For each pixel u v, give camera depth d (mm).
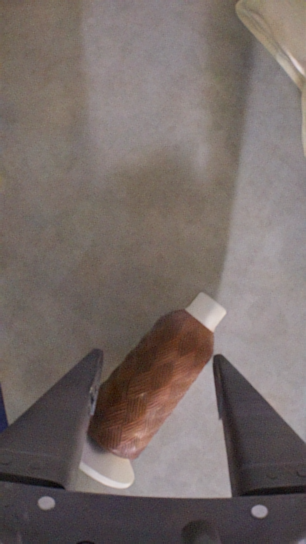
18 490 133
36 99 257
